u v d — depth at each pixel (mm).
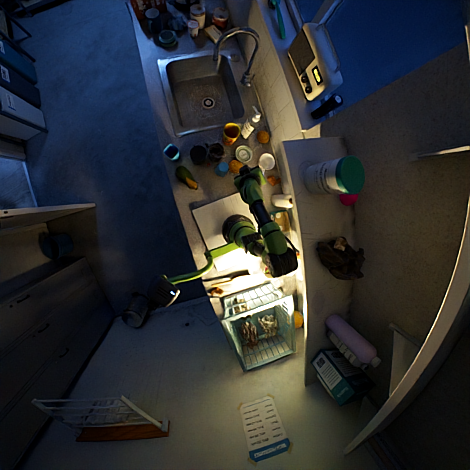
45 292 939
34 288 850
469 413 142
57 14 805
